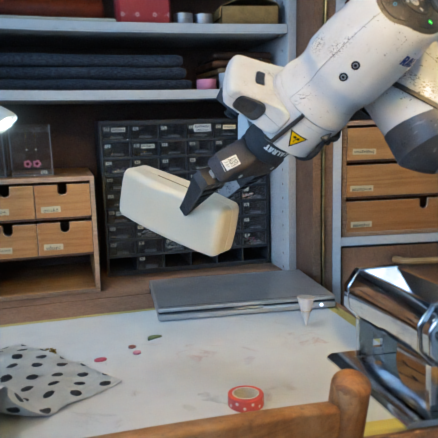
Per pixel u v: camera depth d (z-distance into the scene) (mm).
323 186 1251
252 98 604
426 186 1293
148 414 731
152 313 1108
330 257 1284
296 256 1365
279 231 1410
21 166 1461
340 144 1246
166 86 1274
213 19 1319
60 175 1258
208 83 1269
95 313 1126
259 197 1450
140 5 1209
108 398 777
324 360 875
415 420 687
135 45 1412
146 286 1298
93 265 1331
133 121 1345
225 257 1501
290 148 630
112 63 1245
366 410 525
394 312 730
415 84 607
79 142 1484
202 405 749
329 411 514
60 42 1345
